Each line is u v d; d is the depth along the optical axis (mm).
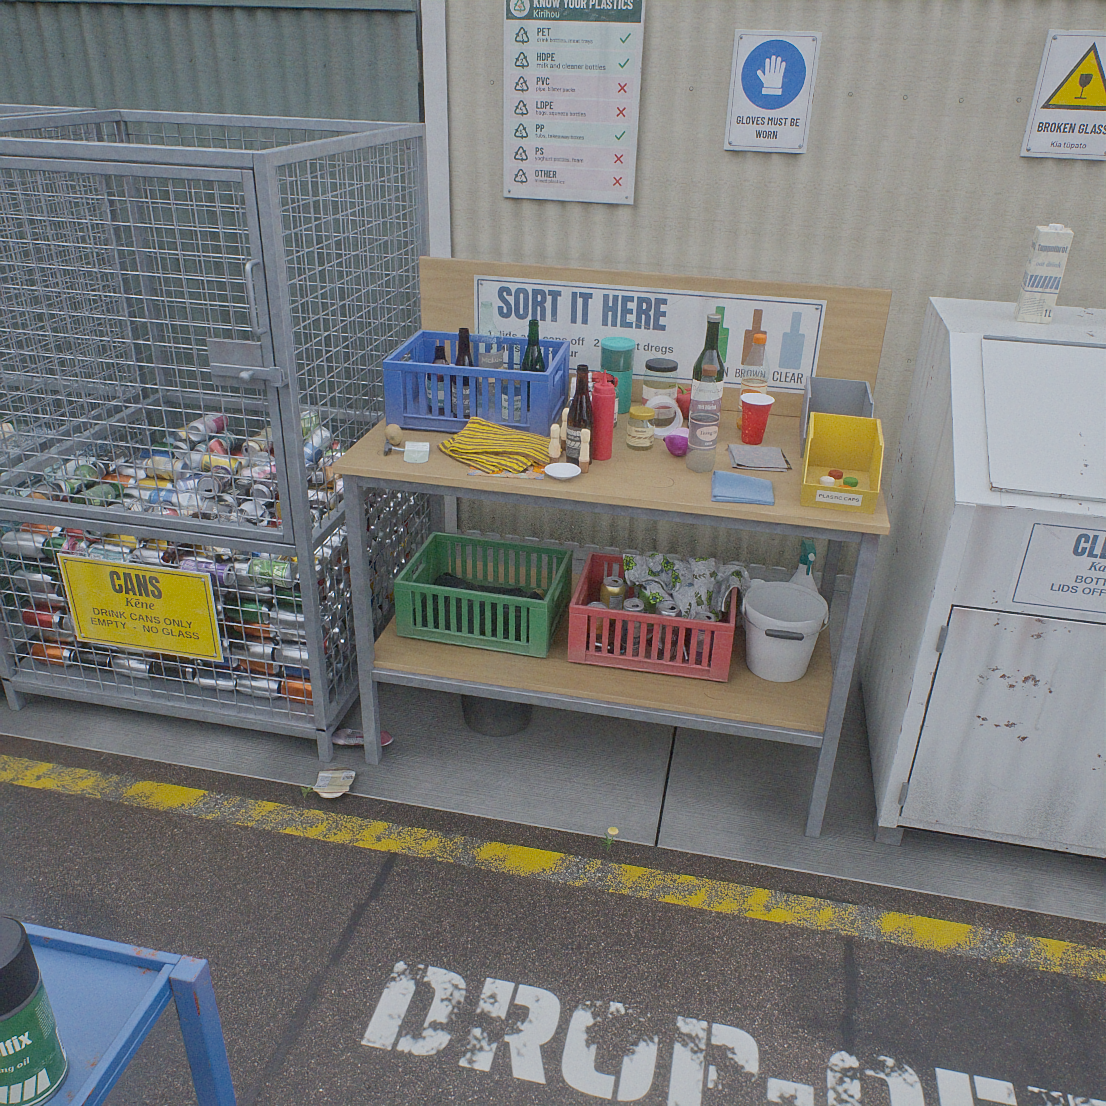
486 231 3154
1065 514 1863
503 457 2162
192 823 2348
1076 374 2048
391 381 2296
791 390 2489
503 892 2184
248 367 2058
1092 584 1913
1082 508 1863
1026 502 1880
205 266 3372
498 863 2260
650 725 2741
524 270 2493
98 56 3131
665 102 2880
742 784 2530
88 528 2373
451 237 3190
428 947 2045
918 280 2948
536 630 2413
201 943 2037
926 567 2092
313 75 3011
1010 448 1950
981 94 2696
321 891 2171
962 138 2756
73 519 2370
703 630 2394
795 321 2410
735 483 2082
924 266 2934
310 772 2524
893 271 2951
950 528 1919
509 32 2859
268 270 1975
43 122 2542
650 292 2451
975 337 2138
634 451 2271
